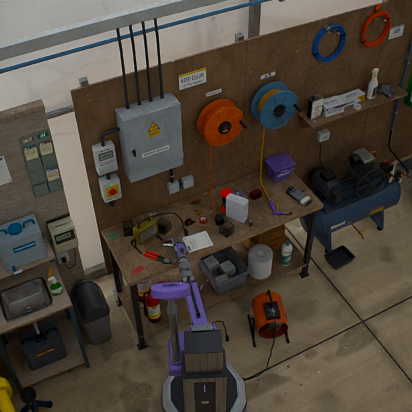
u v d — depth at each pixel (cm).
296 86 438.0
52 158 369.9
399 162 564.2
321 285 502.8
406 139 549.2
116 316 486.1
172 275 494.2
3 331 381.8
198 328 364.2
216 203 453.3
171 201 453.7
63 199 397.3
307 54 422.8
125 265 411.8
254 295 497.6
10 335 458.7
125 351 462.0
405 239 537.1
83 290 445.7
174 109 378.8
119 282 475.5
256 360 453.1
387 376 439.1
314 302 490.4
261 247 484.9
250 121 438.9
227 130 409.1
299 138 476.8
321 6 448.2
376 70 451.3
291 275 511.6
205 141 430.4
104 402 431.2
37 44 323.6
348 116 488.2
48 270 413.6
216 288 475.4
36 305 410.7
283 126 459.0
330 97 457.2
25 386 431.3
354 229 548.0
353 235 542.6
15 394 436.9
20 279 412.6
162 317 464.3
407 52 472.0
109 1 366.6
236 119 408.4
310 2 440.8
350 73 456.4
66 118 406.3
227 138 416.0
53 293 399.2
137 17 341.8
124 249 422.4
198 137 424.7
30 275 415.0
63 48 372.4
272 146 467.7
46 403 425.9
